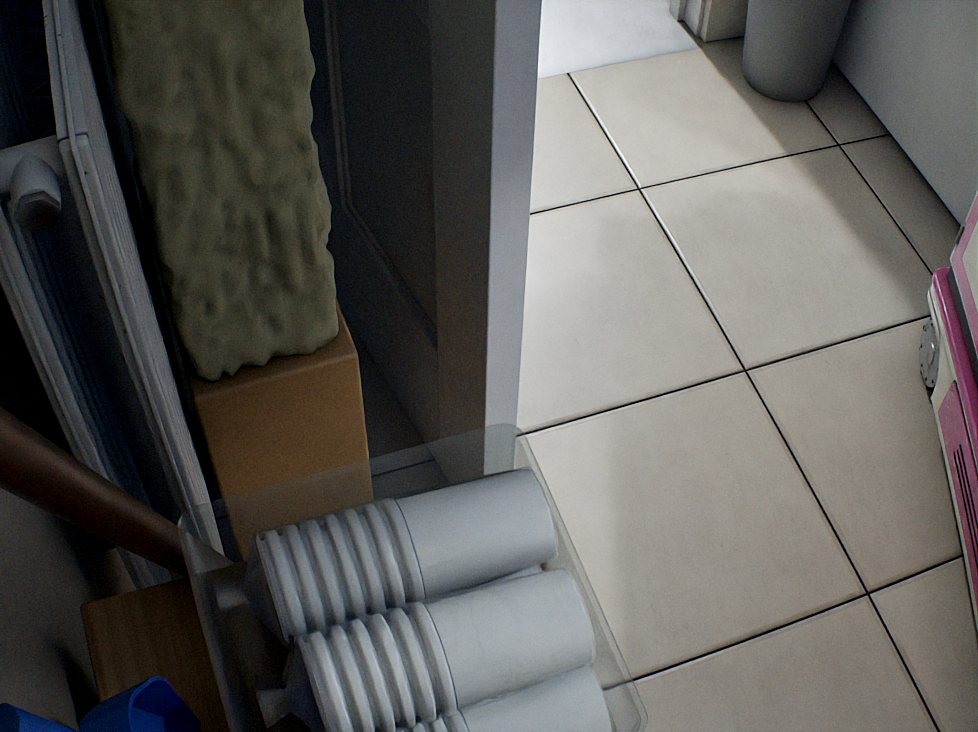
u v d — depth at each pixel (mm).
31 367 924
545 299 1705
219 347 1037
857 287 1728
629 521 1495
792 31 1842
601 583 1444
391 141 1248
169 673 693
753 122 1937
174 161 867
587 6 2106
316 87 1371
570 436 1570
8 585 620
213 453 1124
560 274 1733
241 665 698
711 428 1579
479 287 1143
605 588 1440
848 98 1984
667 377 1627
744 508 1507
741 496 1518
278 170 909
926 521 1494
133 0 742
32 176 598
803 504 1510
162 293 1706
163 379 824
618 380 1623
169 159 861
